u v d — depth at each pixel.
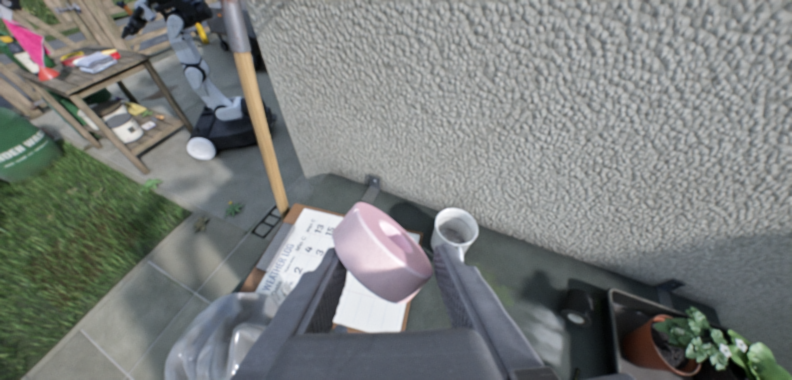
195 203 1.611
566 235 0.474
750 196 0.276
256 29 0.397
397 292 0.128
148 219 1.493
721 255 0.357
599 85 0.272
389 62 0.357
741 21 0.179
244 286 0.422
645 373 0.362
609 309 0.401
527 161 0.389
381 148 0.498
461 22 0.283
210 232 1.476
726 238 0.332
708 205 0.312
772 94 0.202
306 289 0.099
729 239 0.331
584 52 0.256
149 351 1.030
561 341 0.398
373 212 0.162
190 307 1.181
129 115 1.616
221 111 1.816
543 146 0.359
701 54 0.210
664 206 0.344
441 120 0.396
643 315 0.427
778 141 0.224
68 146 1.910
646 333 0.341
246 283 0.426
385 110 0.425
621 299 0.429
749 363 0.294
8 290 1.103
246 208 1.615
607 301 0.422
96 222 1.434
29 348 0.953
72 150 1.828
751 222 0.298
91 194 1.585
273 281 0.431
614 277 0.482
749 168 0.256
